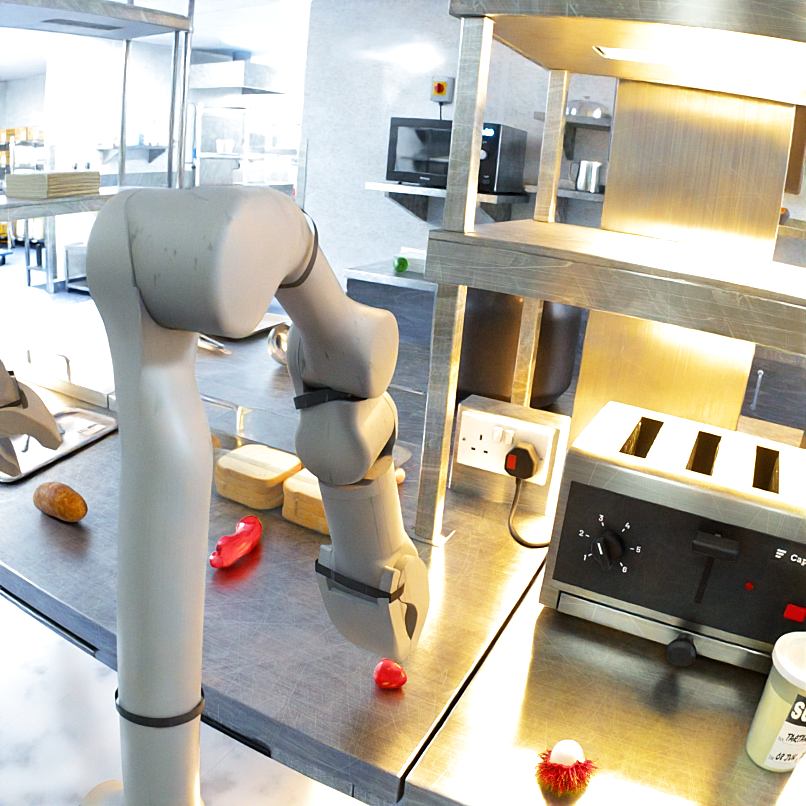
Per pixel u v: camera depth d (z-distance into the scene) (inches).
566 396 65.56
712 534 27.83
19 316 214.93
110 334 11.66
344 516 22.36
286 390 60.25
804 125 45.35
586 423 51.86
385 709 26.29
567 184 123.60
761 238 42.50
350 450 20.65
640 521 29.21
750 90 37.41
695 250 40.03
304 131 144.05
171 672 12.53
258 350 71.03
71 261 253.72
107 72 241.17
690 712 26.89
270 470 40.64
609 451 30.38
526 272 31.58
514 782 23.16
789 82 32.12
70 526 36.04
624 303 30.06
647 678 28.96
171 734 12.76
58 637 26.55
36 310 223.88
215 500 40.83
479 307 55.99
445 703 26.90
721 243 43.79
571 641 31.28
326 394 20.23
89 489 40.23
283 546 36.91
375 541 22.89
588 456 29.78
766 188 41.36
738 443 32.78
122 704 12.74
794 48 24.70
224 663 27.72
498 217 124.68
